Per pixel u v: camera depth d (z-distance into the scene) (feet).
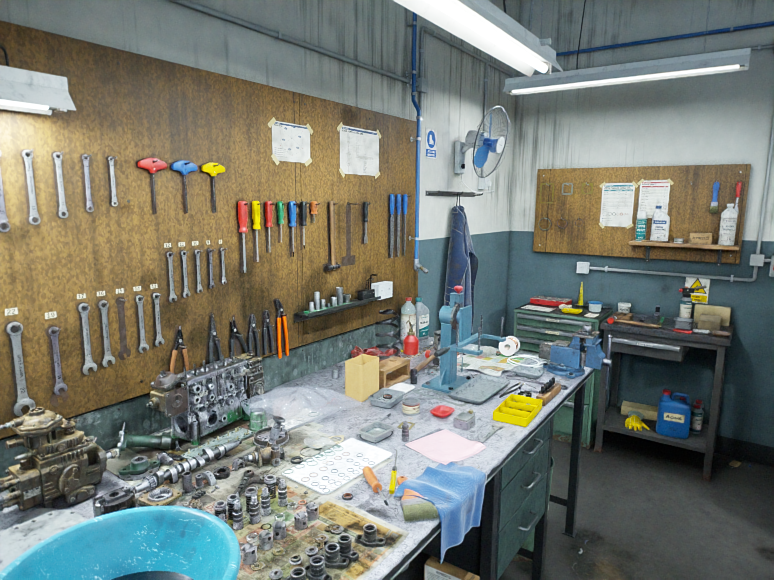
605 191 12.271
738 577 7.894
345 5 7.740
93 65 4.856
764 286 10.910
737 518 9.376
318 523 4.203
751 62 10.540
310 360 7.821
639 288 12.261
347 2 7.769
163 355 5.751
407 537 4.050
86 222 4.946
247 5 6.322
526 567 8.067
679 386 12.061
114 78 5.022
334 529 4.071
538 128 13.077
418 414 6.384
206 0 5.865
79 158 4.838
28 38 4.413
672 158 11.535
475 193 11.927
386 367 7.275
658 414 11.204
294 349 7.516
